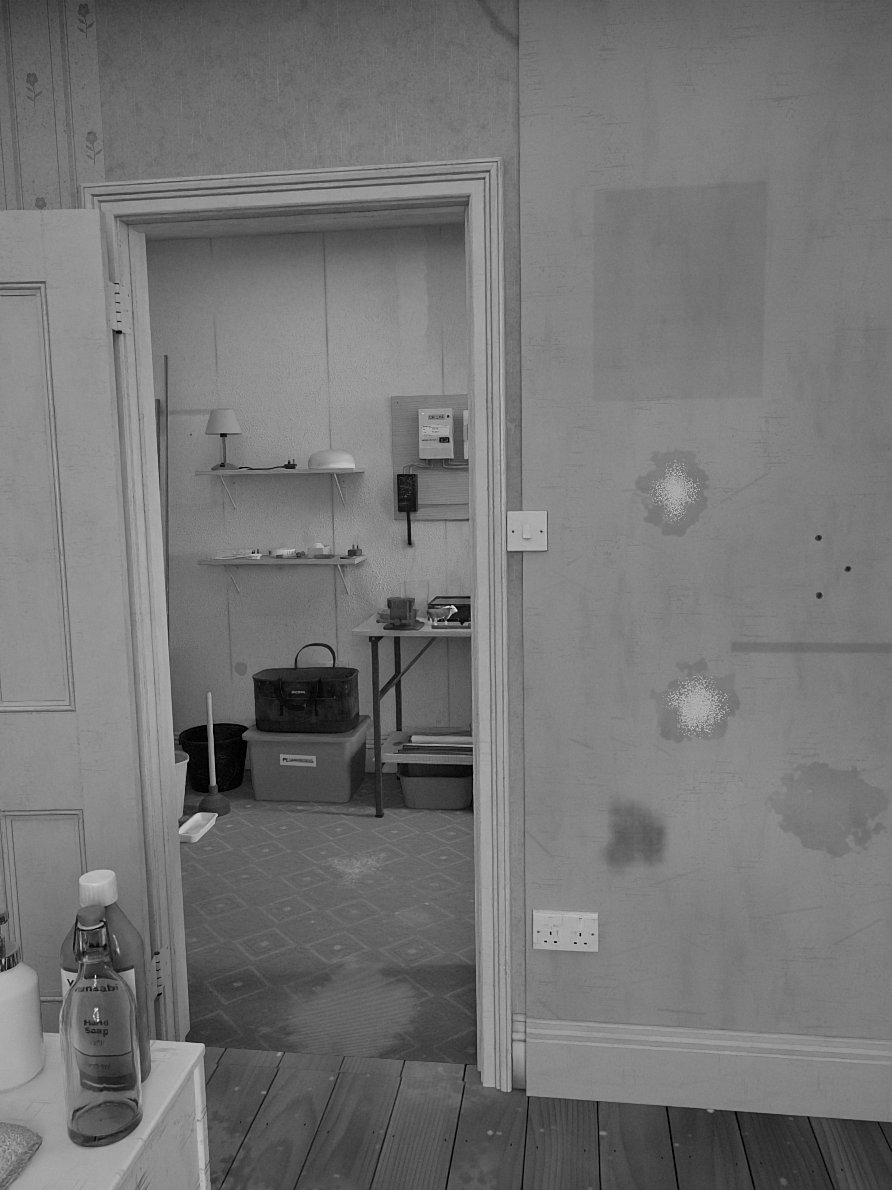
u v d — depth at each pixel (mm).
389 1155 2013
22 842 2185
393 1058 2345
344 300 4307
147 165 2072
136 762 2166
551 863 2140
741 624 2014
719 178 1904
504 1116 2128
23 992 1000
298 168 2029
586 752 2096
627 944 2141
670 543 2012
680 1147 2021
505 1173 1956
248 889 3314
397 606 3776
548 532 2044
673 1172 1951
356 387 4351
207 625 4602
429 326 4271
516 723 2123
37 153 2102
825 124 1865
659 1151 2011
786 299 1917
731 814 2070
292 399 4399
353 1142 2054
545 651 2078
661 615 2034
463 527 4369
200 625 4606
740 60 1871
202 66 2028
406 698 4513
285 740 4132
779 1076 2107
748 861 2078
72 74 2068
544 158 1945
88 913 912
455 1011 2544
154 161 2069
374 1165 1985
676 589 2022
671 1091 2146
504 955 2169
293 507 4466
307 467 4432
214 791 4050
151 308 4434
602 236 1949
